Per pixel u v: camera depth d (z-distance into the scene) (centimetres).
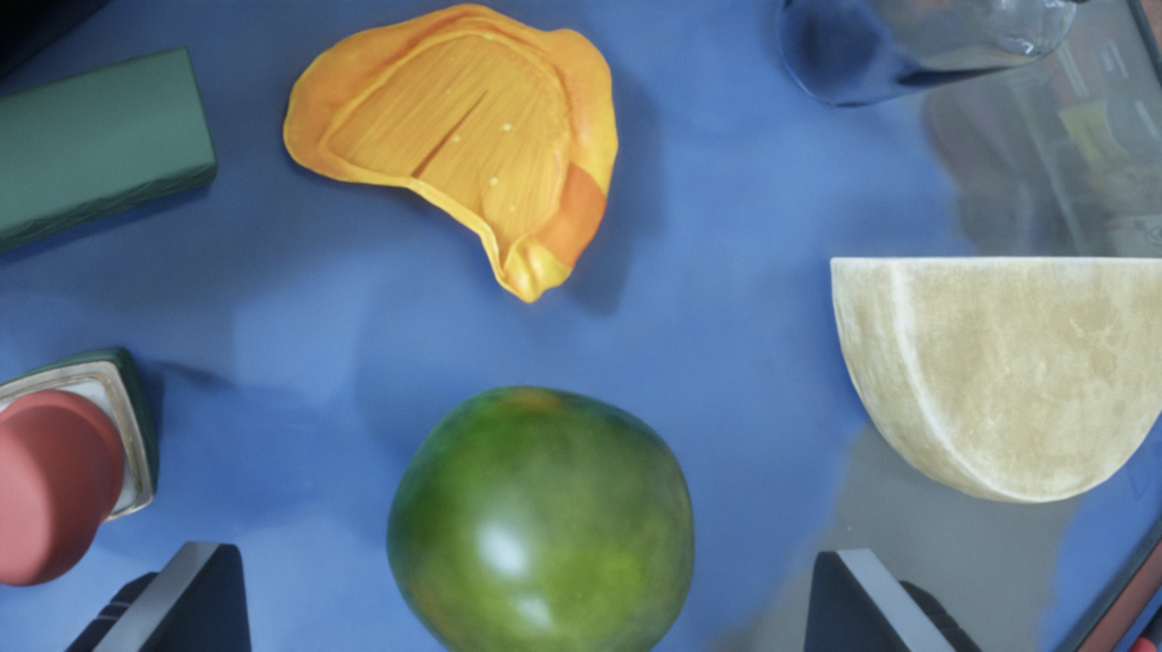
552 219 20.2
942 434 22.2
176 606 10.1
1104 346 24.4
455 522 13.7
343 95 18.9
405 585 14.5
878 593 11.0
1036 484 23.6
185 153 15.8
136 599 10.2
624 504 13.7
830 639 11.9
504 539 13.3
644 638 14.0
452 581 13.6
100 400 13.2
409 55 19.3
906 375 21.9
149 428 16.0
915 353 21.7
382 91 19.2
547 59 20.7
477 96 20.1
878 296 22.0
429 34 19.6
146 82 15.4
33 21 15.3
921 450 23.1
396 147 19.4
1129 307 24.9
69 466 9.4
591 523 13.4
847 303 23.1
